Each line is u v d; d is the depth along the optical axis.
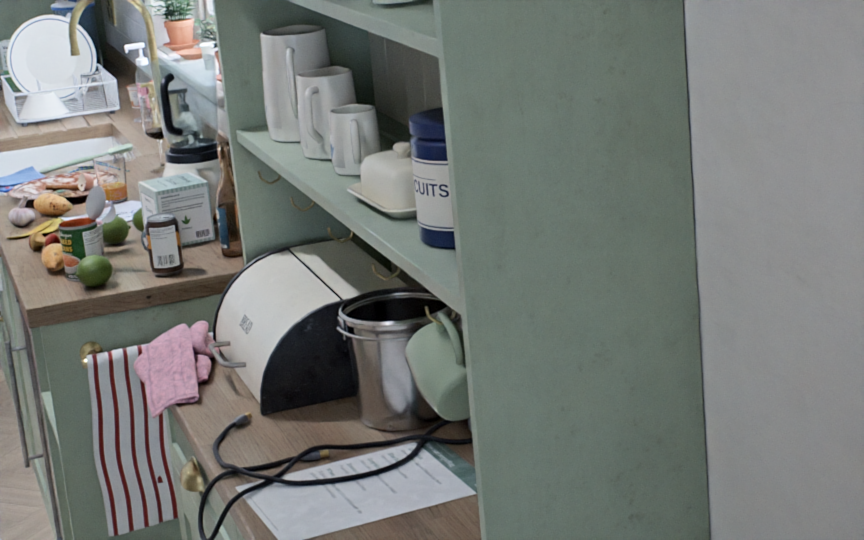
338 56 2.852
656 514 1.891
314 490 2.236
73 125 4.922
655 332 1.840
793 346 1.668
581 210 1.776
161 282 3.234
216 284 3.256
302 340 2.520
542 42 1.719
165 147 4.496
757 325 1.732
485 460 1.799
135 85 5.110
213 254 3.401
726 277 1.781
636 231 1.804
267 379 2.513
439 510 2.145
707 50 1.736
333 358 2.544
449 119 1.702
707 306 1.835
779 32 1.592
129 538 3.315
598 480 1.854
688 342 1.857
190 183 3.477
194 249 3.451
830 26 1.505
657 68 1.772
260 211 2.862
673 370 1.858
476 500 2.165
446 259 1.952
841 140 1.520
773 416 1.732
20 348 3.756
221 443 2.429
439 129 1.952
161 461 3.231
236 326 2.718
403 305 2.522
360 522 2.127
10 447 4.974
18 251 3.554
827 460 1.641
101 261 3.221
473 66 1.698
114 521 3.211
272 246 2.883
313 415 2.507
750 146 1.683
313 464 2.325
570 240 1.779
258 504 2.207
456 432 2.396
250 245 2.869
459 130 1.708
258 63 2.806
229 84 2.797
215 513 2.571
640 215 1.802
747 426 1.792
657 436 1.869
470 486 2.206
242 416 2.488
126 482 3.202
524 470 1.819
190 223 3.483
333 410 2.521
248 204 2.852
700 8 1.735
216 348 2.778
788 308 1.664
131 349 3.164
